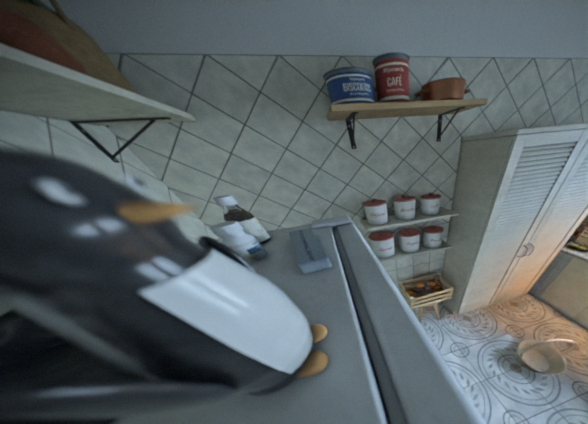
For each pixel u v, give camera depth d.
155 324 0.072
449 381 0.143
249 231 0.380
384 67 0.665
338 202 1.089
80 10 0.514
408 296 1.545
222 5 0.568
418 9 0.682
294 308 0.136
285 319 0.119
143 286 0.068
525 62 0.882
